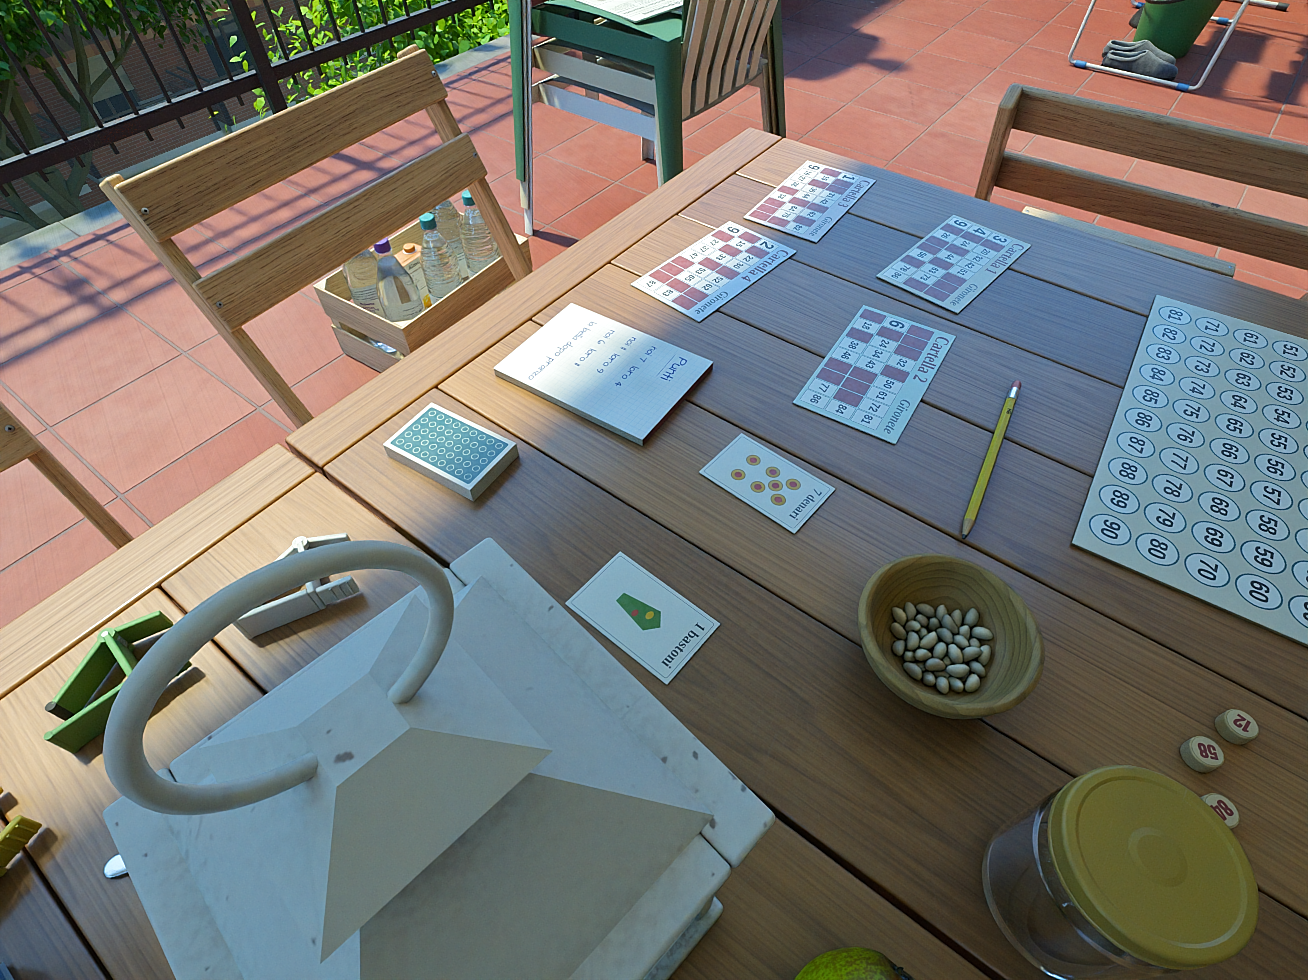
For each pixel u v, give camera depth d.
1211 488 0.490
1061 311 0.624
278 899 0.164
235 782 0.129
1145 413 0.538
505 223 1.034
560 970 0.171
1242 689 0.401
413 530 0.476
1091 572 0.451
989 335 0.605
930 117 2.554
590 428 0.537
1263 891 0.338
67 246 2.063
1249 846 0.349
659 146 1.650
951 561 0.410
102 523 0.711
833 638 0.423
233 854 0.176
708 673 0.409
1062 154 2.367
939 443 0.524
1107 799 0.280
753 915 0.332
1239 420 0.532
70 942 0.328
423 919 0.154
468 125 2.548
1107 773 0.286
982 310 0.626
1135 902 0.257
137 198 0.696
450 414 0.528
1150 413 0.537
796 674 0.408
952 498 0.491
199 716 0.396
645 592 0.443
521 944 0.166
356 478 0.506
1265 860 0.345
